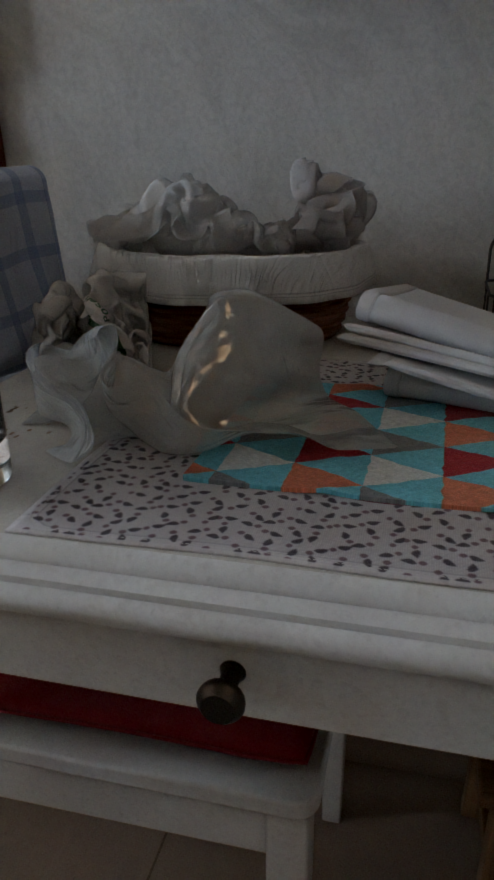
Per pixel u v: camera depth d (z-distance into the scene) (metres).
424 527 0.379
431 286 0.861
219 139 0.859
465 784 1.061
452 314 0.573
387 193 0.834
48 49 0.869
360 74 0.795
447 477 0.428
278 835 0.591
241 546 0.364
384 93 0.796
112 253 0.721
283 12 0.791
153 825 0.634
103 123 0.887
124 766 0.603
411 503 0.402
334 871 0.992
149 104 0.864
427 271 0.856
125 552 0.365
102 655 0.397
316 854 1.017
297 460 0.456
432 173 0.814
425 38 0.766
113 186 0.914
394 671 0.351
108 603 0.352
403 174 0.822
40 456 0.480
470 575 0.335
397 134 0.808
